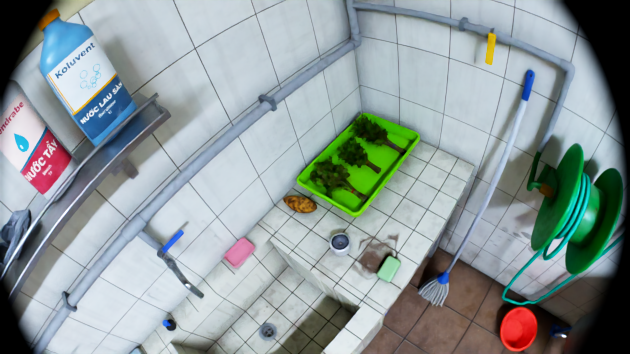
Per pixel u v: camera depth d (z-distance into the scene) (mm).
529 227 989
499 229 1157
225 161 836
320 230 1010
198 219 852
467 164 1036
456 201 957
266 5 662
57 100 384
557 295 1050
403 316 1483
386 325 1475
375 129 1161
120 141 374
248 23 656
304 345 1007
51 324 478
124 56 464
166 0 463
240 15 625
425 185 1025
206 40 597
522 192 915
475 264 1504
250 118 770
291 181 1133
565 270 919
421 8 711
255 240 1041
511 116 753
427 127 1093
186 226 825
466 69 768
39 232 303
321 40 884
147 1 432
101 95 336
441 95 925
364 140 1223
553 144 675
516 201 969
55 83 263
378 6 769
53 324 480
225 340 1071
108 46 423
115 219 619
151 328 868
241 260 981
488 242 1283
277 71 818
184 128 677
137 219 627
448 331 1354
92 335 653
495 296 1385
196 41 579
